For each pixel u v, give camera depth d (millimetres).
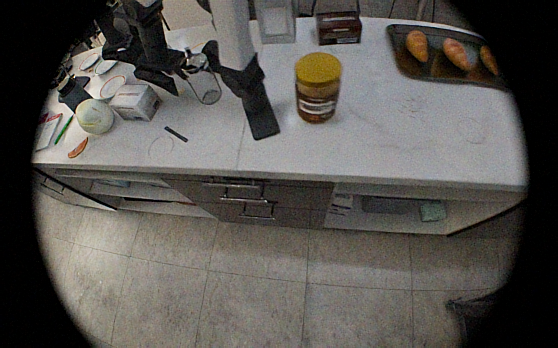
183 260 1348
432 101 523
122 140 589
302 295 1196
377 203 1038
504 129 468
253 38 708
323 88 460
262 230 1371
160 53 488
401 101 533
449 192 710
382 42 635
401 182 471
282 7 574
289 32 638
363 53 620
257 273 1271
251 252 1324
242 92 473
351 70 595
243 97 488
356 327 1097
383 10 2221
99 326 1214
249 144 529
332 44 647
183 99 623
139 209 1398
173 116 599
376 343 1051
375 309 1121
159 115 609
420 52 557
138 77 522
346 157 485
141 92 558
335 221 1226
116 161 560
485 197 685
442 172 445
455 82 543
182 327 1185
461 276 1121
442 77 528
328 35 620
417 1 2284
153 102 598
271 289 1226
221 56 414
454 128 485
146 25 416
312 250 1289
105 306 1268
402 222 1179
